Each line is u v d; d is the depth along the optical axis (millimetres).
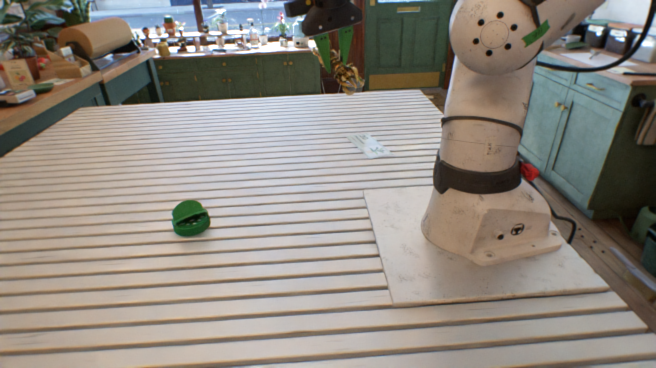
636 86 1709
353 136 1039
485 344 465
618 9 2306
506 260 571
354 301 526
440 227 599
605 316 487
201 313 516
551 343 455
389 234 639
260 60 3800
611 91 1841
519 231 583
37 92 1359
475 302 529
